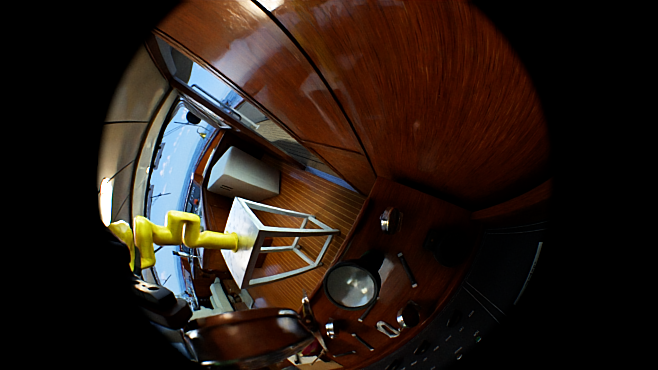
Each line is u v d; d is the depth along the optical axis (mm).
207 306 1207
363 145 302
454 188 223
